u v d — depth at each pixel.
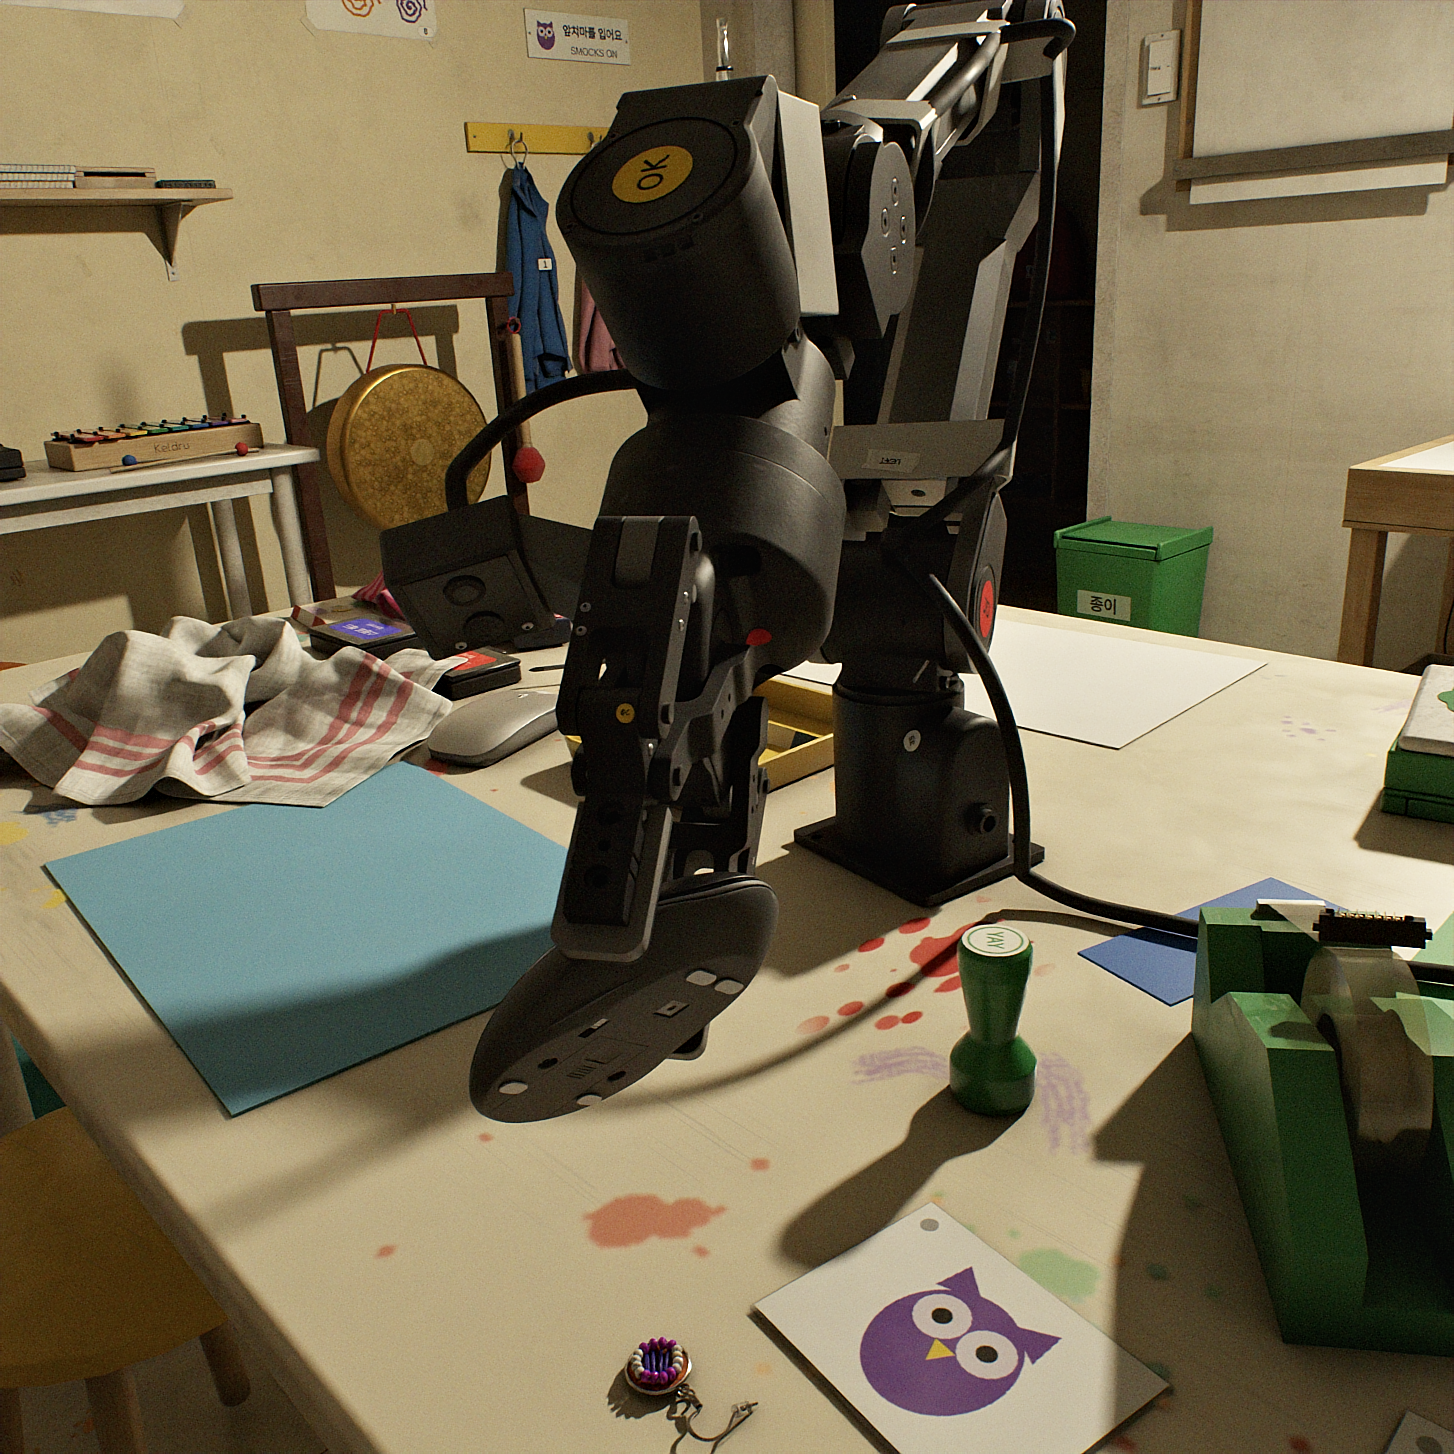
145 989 0.550
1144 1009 0.496
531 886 0.624
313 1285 0.381
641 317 0.358
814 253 0.388
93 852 0.692
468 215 2.918
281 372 2.502
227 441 2.361
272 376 2.695
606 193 0.353
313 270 2.706
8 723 0.803
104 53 2.360
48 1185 0.857
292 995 0.538
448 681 0.917
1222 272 2.444
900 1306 0.358
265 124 2.578
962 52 0.555
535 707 0.821
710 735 0.321
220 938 0.590
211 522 2.674
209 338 2.592
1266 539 2.521
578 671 0.295
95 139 2.379
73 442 2.209
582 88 3.047
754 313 0.363
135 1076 0.490
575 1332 0.358
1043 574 3.772
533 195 2.977
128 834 0.717
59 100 2.327
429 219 2.857
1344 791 0.681
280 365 2.497
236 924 0.603
